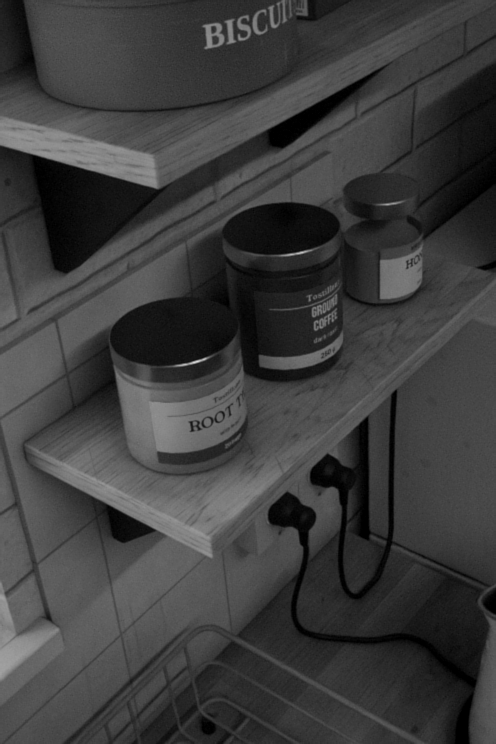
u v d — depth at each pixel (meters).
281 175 0.969
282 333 0.802
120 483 0.741
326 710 1.070
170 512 0.712
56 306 0.786
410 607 1.178
